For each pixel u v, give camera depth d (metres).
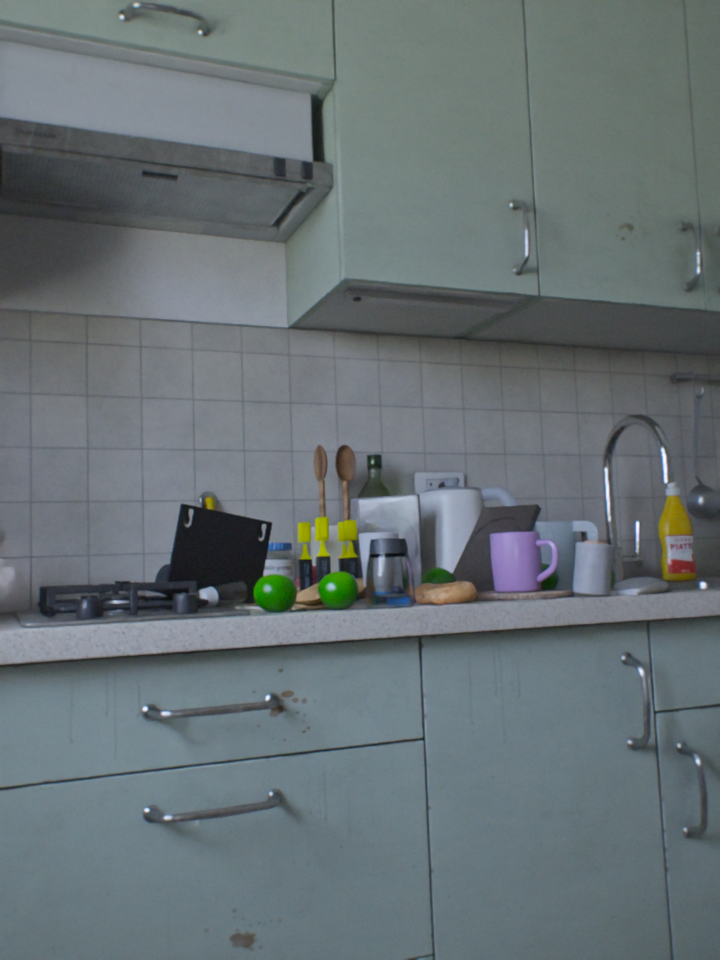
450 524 1.738
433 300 1.706
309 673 1.232
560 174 1.783
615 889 1.373
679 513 2.061
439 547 1.737
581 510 2.105
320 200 1.693
